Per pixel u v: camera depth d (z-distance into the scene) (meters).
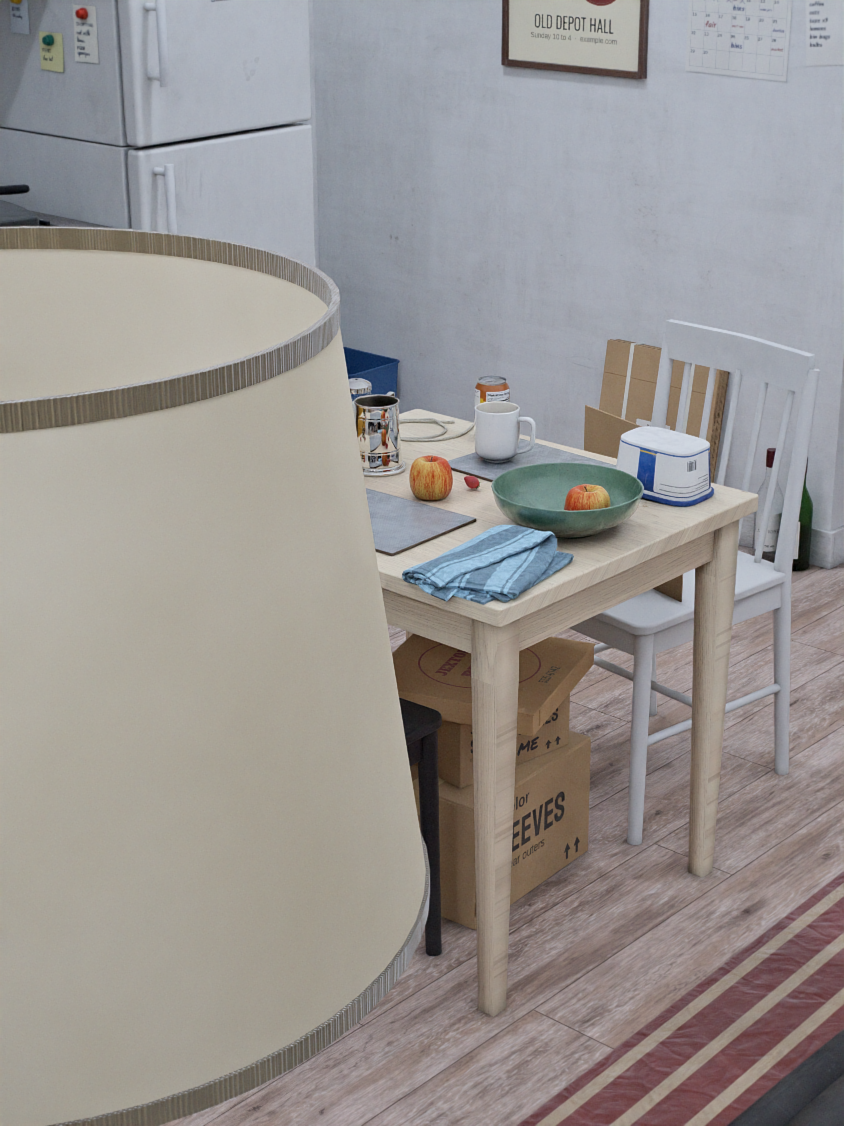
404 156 5.723
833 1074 1.370
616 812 3.871
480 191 5.565
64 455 0.659
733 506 3.337
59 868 0.689
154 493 0.678
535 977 3.326
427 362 5.885
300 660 0.738
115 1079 0.713
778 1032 3.166
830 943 3.413
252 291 0.889
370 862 0.789
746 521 5.235
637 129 5.146
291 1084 3.051
